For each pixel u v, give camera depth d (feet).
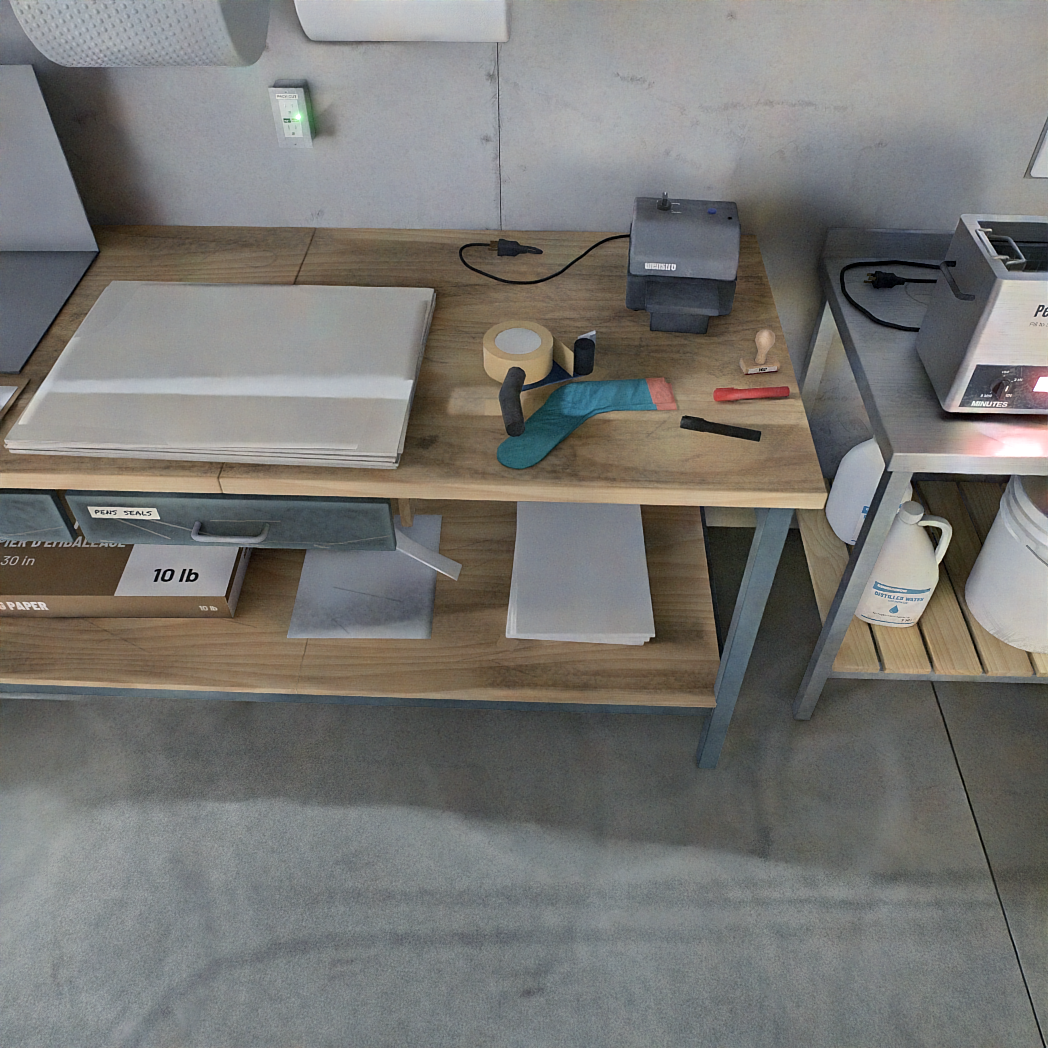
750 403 4.837
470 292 5.583
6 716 6.774
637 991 5.455
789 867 5.979
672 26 5.175
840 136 5.587
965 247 4.697
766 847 6.075
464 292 5.584
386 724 6.732
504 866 5.991
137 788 6.373
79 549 6.461
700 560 6.710
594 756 6.548
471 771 6.468
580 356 4.897
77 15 4.222
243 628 6.284
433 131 5.667
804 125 5.548
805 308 6.477
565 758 6.538
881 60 5.257
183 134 5.735
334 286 5.454
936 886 5.885
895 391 5.120
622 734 6.672
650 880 5.924
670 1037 5.280
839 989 5.456
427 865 5.995
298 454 4.447
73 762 6.512
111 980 5.493
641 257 5.176
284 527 4.736
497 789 6.371
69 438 4.503
